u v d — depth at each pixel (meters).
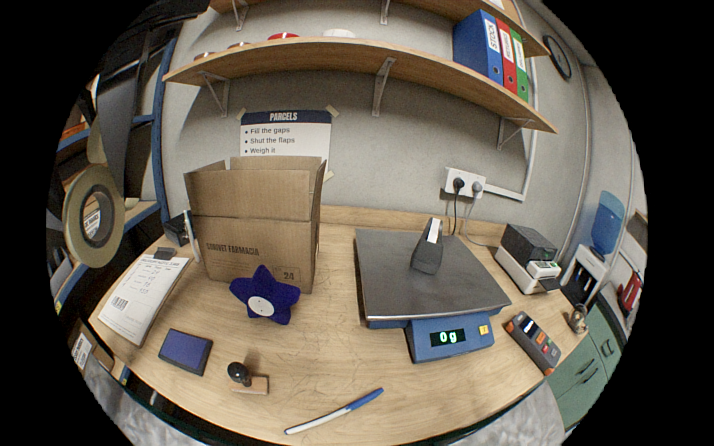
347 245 0.566
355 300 0.381
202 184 0.268
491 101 0.407
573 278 0.627
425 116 0.541
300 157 0.424
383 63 0.369
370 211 0.667
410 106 0.527
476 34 0.256
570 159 0.539
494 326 0.310
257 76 0.461
